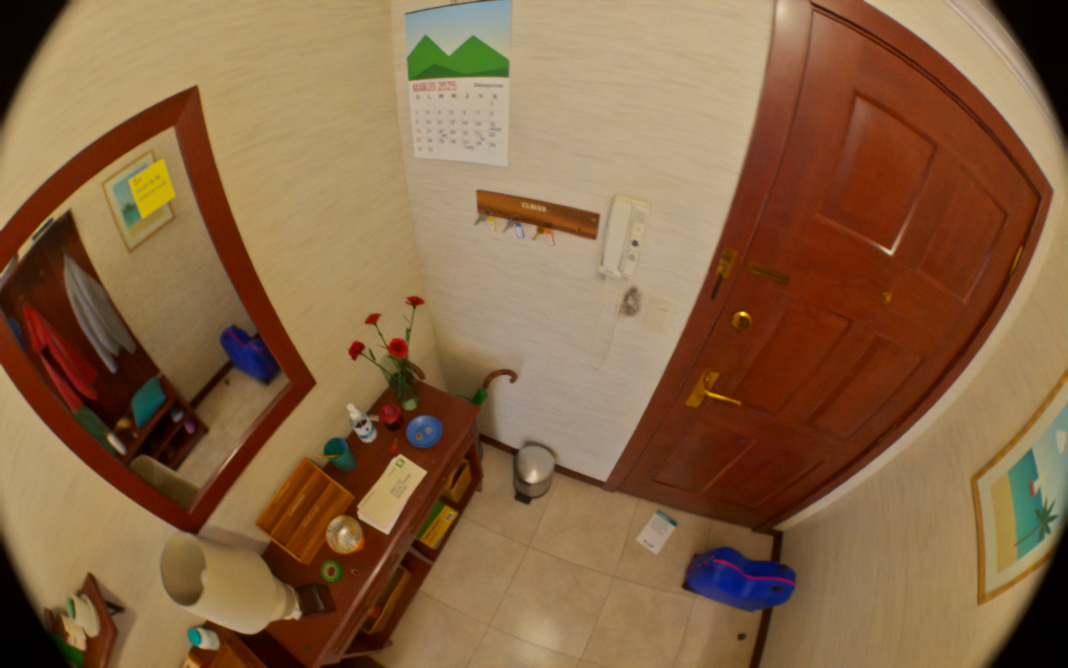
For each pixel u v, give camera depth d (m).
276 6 0.344
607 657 1.093
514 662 1.081
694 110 0.560
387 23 0.615
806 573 1.015
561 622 1.231
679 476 1.413
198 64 0.279
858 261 0.566
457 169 0.877
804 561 1.080
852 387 0.762
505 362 1.351
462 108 0.742
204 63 0.289
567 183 0.789
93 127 0.142
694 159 0.628
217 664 0.349
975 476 0.332
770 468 1.138
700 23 0.432
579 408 1.353
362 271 0.929
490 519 1.603
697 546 1.473
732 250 0.702
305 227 0.690
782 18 0.338
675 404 1.125
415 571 1.237
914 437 0.704
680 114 0.579
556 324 1.109
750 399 0.975
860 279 0.586
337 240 0.801
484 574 1.394
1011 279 0.248
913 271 0.486
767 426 1.007
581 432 1.463
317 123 0.601
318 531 0.795
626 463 1.462
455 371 1.552
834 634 0.608
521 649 1.130
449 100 0.738
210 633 0.406
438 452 1.036
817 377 0.805
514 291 1.090
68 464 0.173
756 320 0.800
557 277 0.988
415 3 0.574
